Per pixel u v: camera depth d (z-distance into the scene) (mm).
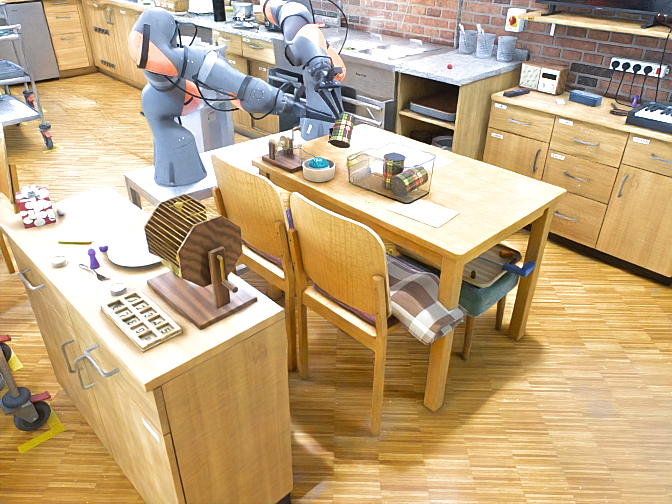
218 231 1281
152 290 1435
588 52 3089
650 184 2703
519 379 2284
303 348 2176
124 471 1778
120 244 1606
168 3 4975
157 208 1324
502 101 3105
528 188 2138
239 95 1976
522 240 3275
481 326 2580
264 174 2386
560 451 1976
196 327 1306
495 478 1879
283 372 1470
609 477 1885
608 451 1977
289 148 2286
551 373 2316
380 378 1869
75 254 1586
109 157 4365
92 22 6247
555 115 2927
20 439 2007
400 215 1936
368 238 1585
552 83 3096
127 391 1345
